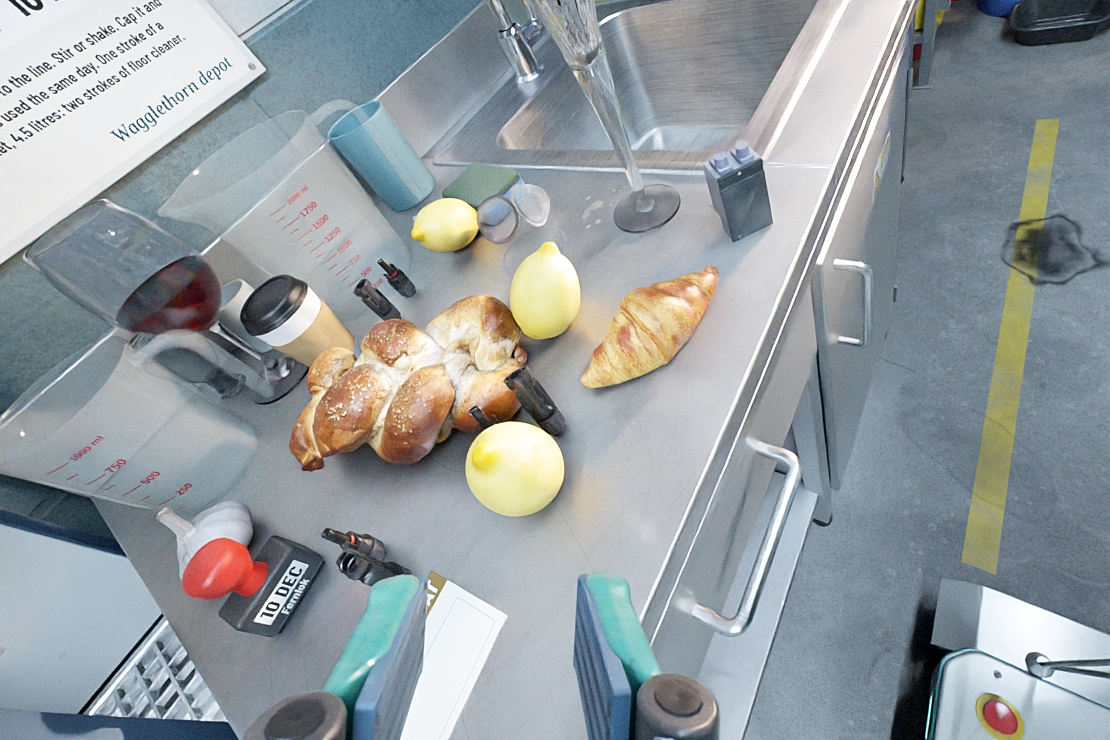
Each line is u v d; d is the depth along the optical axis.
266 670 0.356
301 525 0.427
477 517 0.371
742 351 0.377
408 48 0.777
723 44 0.847
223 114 0.607
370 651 0.102
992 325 1.194
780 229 0.439
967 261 1.320
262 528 0.441
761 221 0.441
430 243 0.557
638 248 0.490
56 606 0.528
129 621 0.579
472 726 0.288
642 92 0.990
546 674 0.291
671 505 0.325
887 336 1.273
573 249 0.525
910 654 0.891
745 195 0.418
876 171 0.689
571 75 0.859
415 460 0.406
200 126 0.592
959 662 0.705
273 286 0.485
